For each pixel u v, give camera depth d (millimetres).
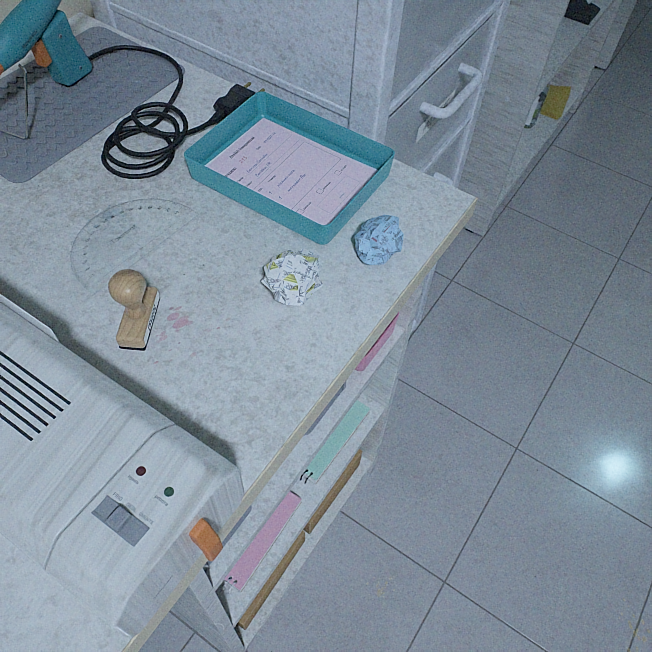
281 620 1075
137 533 348
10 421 383
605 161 1789
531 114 1689
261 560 837
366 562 1135
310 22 608
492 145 1391
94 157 623
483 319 1455
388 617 1084
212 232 571
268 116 662
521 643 1068
